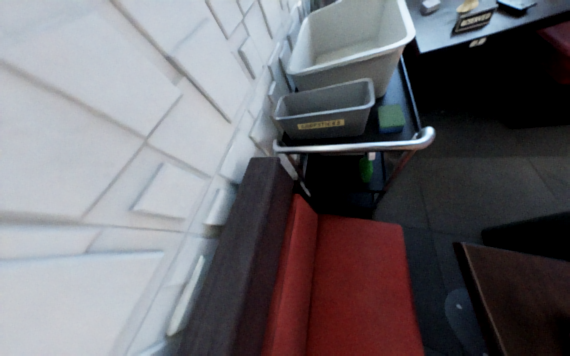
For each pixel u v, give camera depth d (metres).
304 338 0.507
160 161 0.267
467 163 1.116
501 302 0.355
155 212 0.248
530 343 0.325
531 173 0.983
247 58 0.462
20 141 0.156
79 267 0.181
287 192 0.434
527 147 1.054
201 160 0.333
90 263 0.188
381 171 0.776
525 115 1.057
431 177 1.147
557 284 0.347
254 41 0.513
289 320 0.372
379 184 0.748
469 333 0.766
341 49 0.770
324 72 0.470
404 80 0.520
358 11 0.656
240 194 0.353
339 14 0.675
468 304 0.806
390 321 0.572
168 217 0.281
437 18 0.921
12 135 0.154
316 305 0.665
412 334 0.545
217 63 0.355
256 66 0.506
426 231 1.003
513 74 1.142
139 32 0.242
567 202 0.884
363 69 0.443
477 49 1.449
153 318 0.265
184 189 0.289
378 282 0.633
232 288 0.256
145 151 0.248
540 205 0.905
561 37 0.902
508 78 1.172
